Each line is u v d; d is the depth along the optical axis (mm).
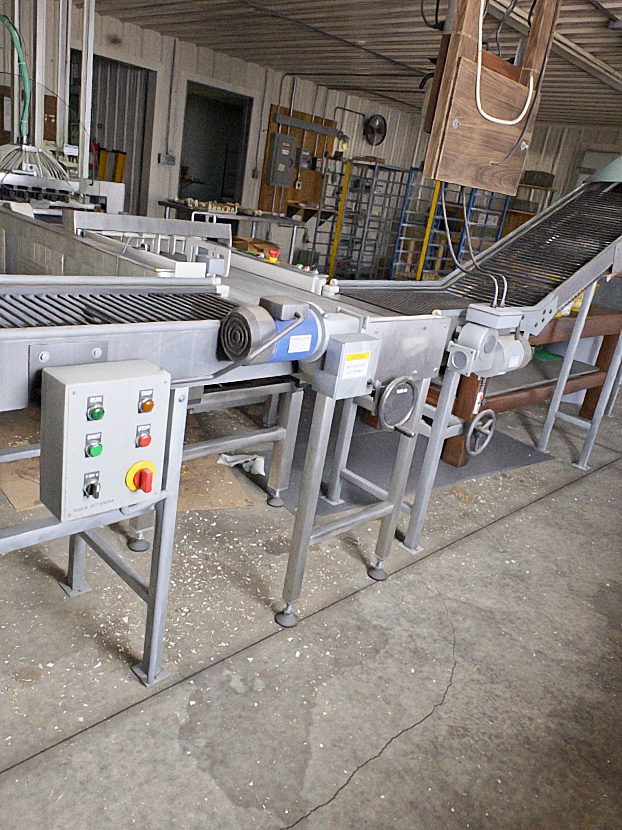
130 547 2139
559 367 4147
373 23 4788
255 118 7792
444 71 1933
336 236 6760
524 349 2183
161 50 6716
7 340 1079
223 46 6803
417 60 5845
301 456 3071
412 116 9735
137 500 1251
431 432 2277
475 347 1996
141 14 5912
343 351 1434
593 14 3737
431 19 4443
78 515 1167
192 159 12378
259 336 1312
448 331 2052
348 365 1462
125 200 7685
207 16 5542
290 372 1597
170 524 1490
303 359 1500
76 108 8153
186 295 1796
